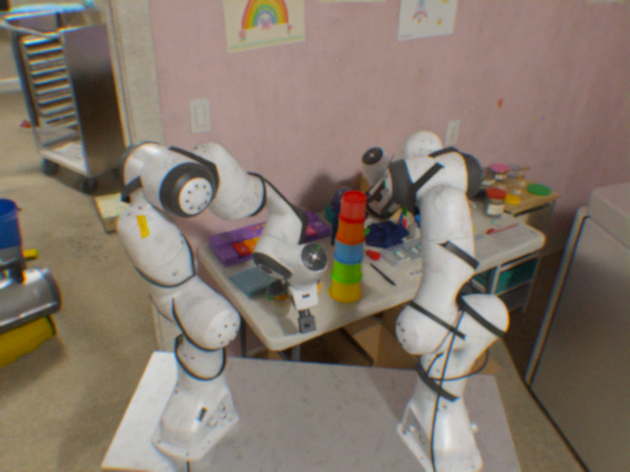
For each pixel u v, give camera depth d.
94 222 3.505
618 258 1.757
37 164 4.250
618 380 1.801
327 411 1.393
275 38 1.751
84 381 2.341
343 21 1.855
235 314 1.156
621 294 1.757
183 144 1.754
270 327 1.566
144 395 1.420
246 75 1.759
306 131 1.984
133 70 1.558
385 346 2.383
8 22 3.543
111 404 2.238
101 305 2.787
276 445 1.300
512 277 2.609
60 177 4.061
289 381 1.478
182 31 1.588
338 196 2.027
